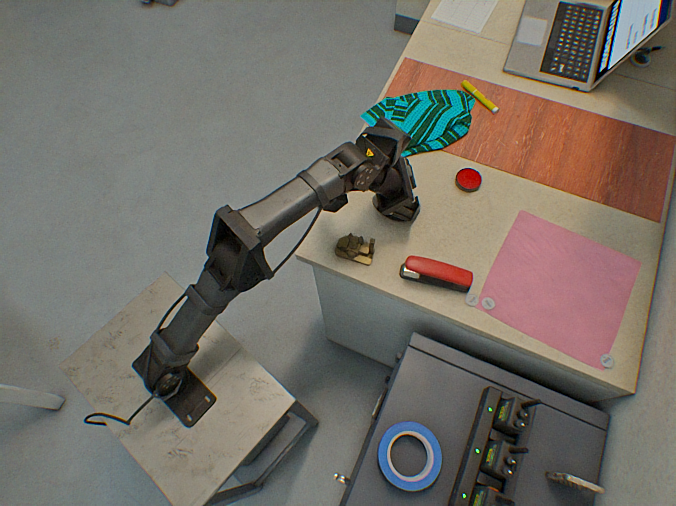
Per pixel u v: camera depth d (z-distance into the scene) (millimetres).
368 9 2347
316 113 2070
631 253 948
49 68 2242
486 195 1018
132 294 1727
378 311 1073
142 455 852
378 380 1564
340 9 2354
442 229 985
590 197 1004
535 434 872
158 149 2012
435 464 824
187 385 887
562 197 1009
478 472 805
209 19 2354
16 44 2320
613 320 889
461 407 897
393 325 1120
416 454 864
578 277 928
